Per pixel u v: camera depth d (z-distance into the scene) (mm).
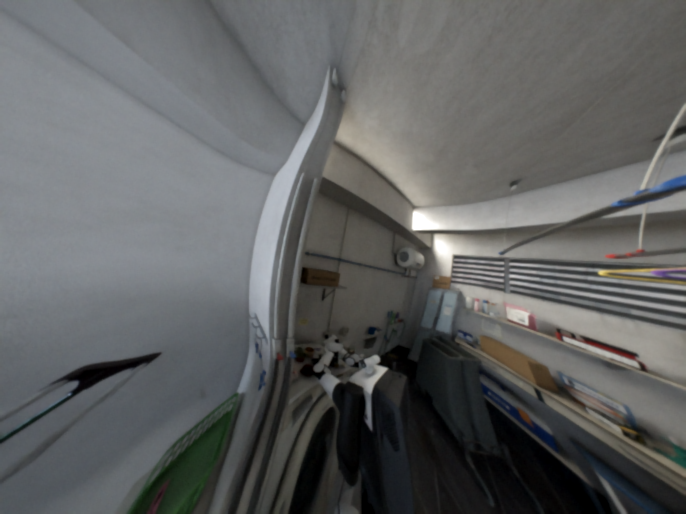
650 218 1155
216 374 899
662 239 1654
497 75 695
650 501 1535
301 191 632
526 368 1625
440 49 630
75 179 650
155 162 719
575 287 1756
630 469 1662
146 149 713
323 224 1553
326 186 1328
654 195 477
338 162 1250
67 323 661
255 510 547
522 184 1237
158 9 617
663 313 1639
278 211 659
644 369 1505
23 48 655
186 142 771
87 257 656
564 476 1774
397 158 1254
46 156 639
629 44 720
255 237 1105
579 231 1793
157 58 593
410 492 480
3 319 629
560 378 1715
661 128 992
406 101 732
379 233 2192
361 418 573
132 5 590
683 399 1573
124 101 710
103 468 775
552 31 653
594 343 1582
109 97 698
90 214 656
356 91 722
